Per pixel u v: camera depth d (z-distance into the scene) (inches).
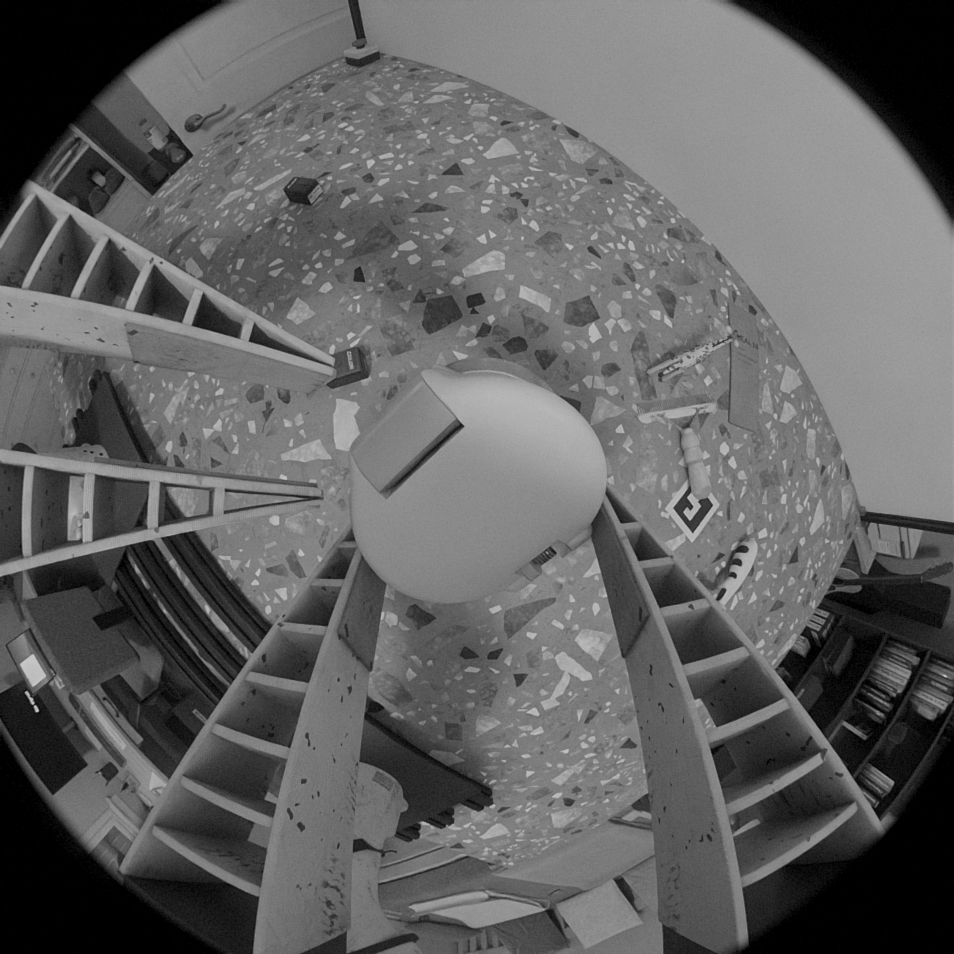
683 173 14.70
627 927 21.05
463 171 17.16
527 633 18.27
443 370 2.95
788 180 8.92
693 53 5.57
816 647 48.52
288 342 2.40
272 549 17.45
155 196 15.48
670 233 17.93
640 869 31.88
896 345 9.22
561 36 8.92
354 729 2.17
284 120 16.01
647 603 2.22
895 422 12.12
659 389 18.18
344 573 3.17
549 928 27.79
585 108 14.61
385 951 3.90
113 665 23.99
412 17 10.23
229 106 16.35
